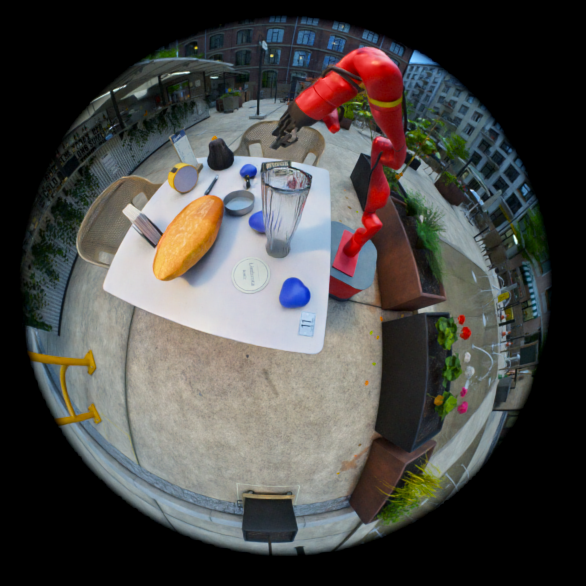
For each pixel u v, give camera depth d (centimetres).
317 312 33.8
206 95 214.8
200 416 73.3
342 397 89.5
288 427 78.7
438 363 62.9
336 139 260.8
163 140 199.7
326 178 53.3
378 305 117.5
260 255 37.1
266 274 35.3
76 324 63.7
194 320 29.9
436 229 74.8
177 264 24.7
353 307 114.3
